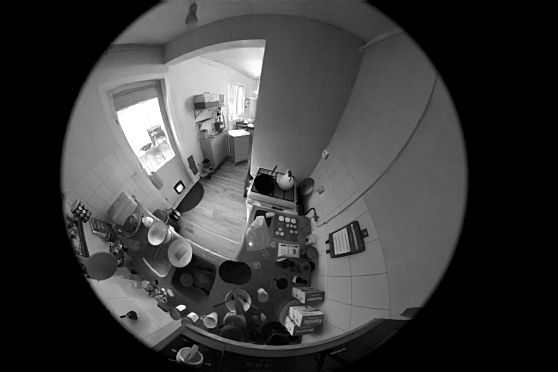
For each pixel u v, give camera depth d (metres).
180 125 1.222
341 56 0.326
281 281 0.502
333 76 0.473
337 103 0.617
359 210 0.391
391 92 0.170
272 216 0.872
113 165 0.371
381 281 0.114
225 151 2.722
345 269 0.311
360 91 0.402
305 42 0.334
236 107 3.118
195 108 1.417
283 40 0.357
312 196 1.042
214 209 1.714
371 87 0.292
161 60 0.374
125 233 0.346
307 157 1.076
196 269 0.535
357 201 0.423
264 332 0.196
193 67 0.904
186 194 1.785
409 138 0.132
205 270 0.562
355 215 0.409
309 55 0.409
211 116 1.915
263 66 0.548
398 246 0.127
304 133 0.902
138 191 0.742
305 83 0.587
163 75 0.537
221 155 2.546
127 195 0.503
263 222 0.836
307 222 0.896
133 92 0.346
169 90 0.747
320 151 0.984
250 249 0.666
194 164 1.837
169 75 0.611
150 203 0.949
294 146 1.026
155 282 0.259
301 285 0.484
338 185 0.641
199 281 0.476
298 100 0.704
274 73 0.580
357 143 0.489
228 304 0.324
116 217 0.330
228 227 1.531
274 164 1.251
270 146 1.091
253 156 1.234
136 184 0.706
